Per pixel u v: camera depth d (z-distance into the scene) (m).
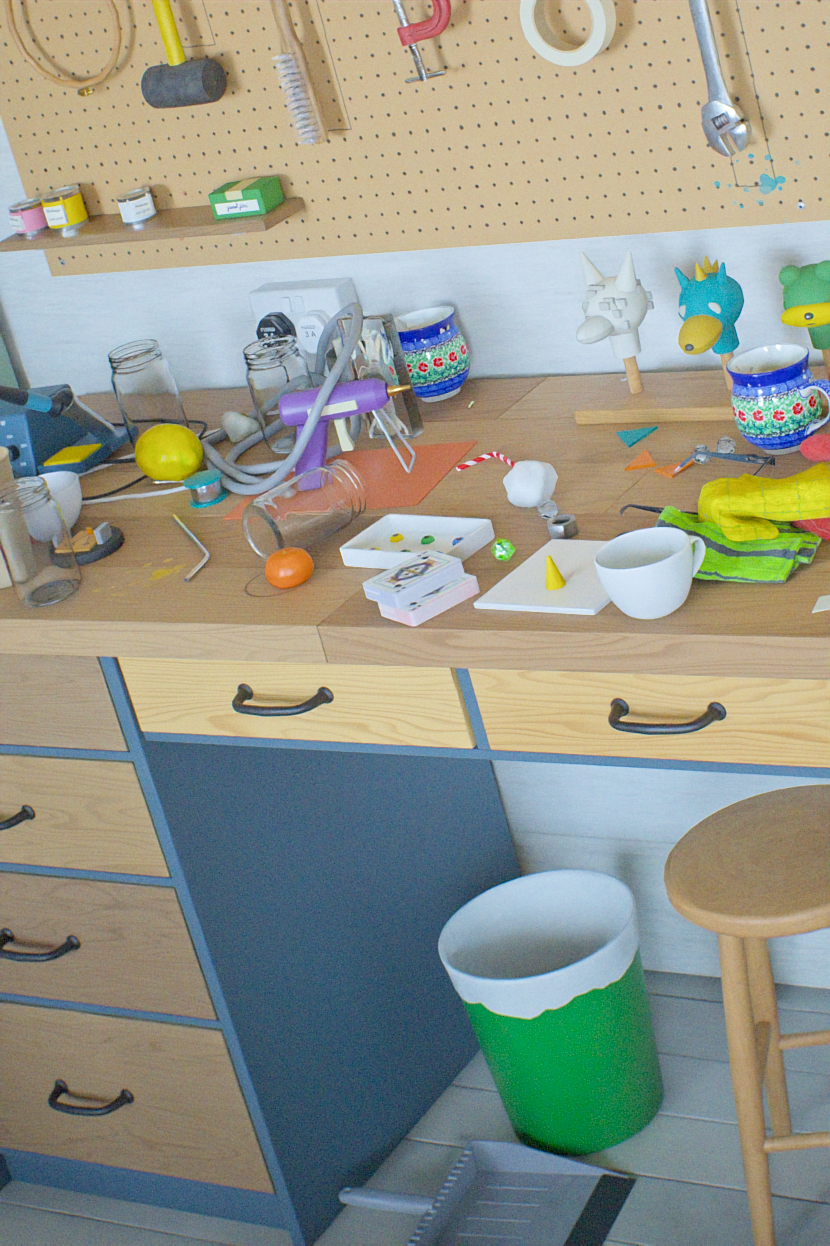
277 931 3.212
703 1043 3.456
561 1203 3.203
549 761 2.722
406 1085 3.425
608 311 3.055
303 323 3.428
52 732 3.083
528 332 3.336
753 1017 2.951
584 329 3.042
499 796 3.692
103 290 3.677
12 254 3.738
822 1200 3.095
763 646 2.459
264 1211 3.302
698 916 2.882
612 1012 3.232
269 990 3.196
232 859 3.145
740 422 2.859
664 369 3.255
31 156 3.609
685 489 2.846
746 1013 2.939
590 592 2.631
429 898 3.481
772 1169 3.172
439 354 3.287
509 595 2.674
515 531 2.852
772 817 3.034
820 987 3.508
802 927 2.827
